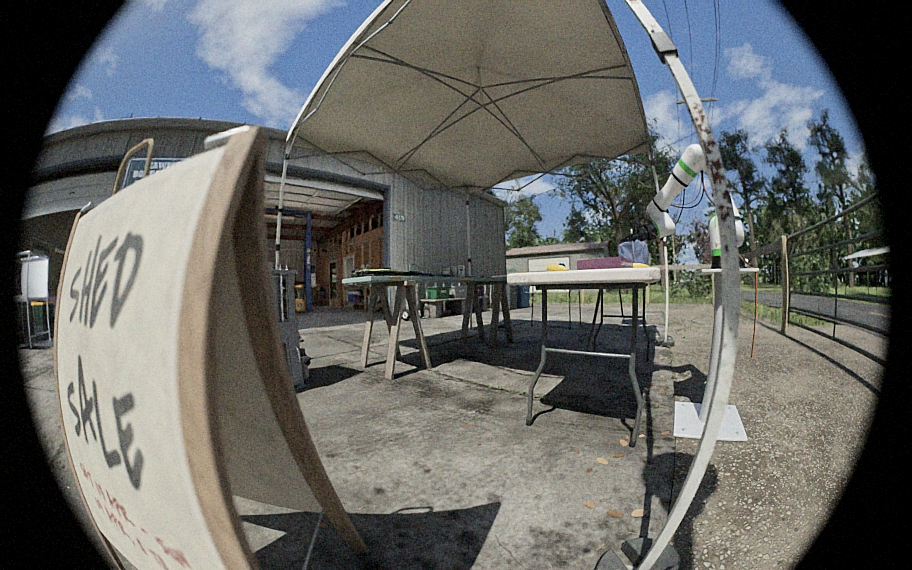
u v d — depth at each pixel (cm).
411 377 200.6
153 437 11.0
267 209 727.9
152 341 13.4
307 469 33.3
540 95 232.4
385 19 107.8
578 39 121.6
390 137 279.6
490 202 871.7
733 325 23.6
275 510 53.3
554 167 318.1
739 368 124.1
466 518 61.5
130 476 8.1
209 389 14.2
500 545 49.6
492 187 389.7
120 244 14.1
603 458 81.7
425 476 83.3
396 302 207.2
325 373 202.8
